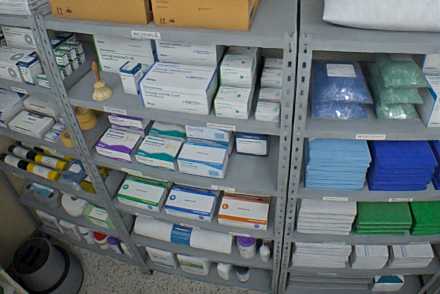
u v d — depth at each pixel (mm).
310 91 1105
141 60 1165
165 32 849
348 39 787
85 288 1440
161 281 1563
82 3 892
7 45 1217
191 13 846
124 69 1038
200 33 833
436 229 1088
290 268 1308
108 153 1156
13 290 971
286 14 962
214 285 1565
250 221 1197
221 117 971
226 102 947
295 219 1264
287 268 1293
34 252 1324
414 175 978
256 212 1242
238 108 950
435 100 843
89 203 1525
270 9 1005
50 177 1357
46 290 1252
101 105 1009
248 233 1197
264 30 848
